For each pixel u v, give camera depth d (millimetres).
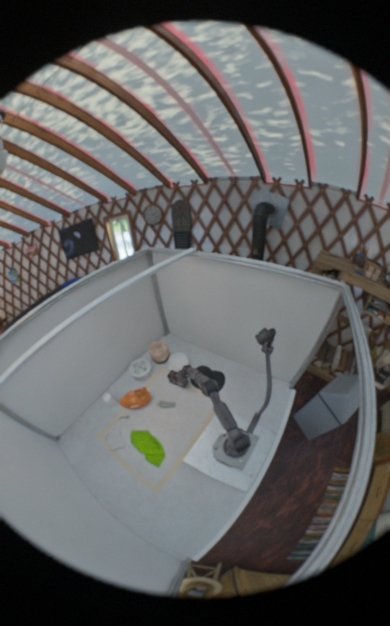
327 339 2143
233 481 565
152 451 730
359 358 280
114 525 234
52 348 675
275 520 487
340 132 376
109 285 945
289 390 1023
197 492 529
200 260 944
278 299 802
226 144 1072
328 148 622
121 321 1109
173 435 841
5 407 350
